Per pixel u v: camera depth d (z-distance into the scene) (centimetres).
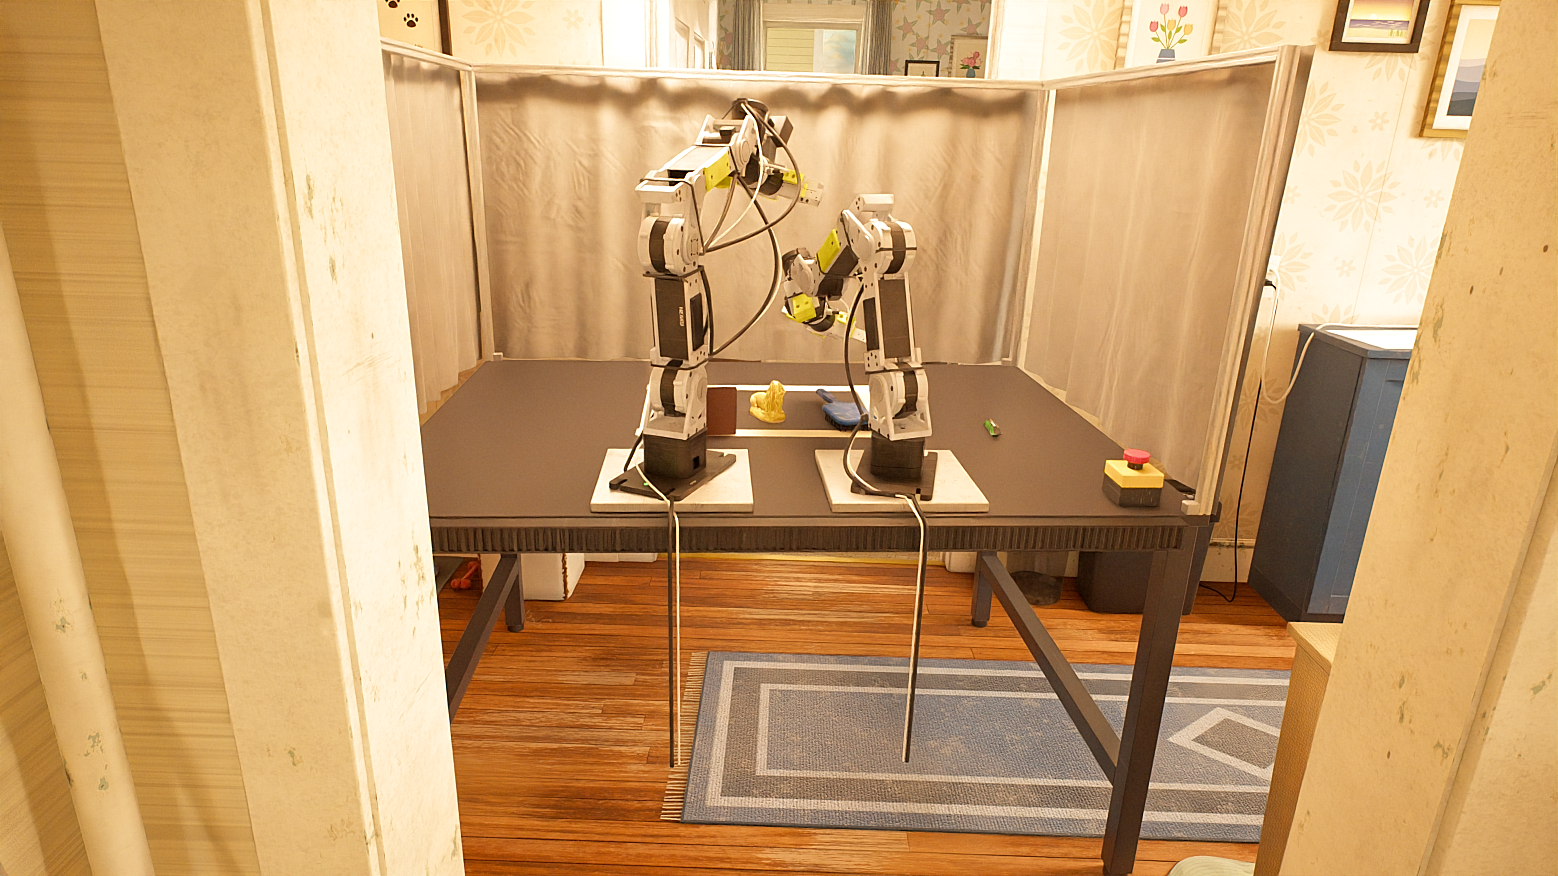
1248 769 197.5
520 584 241.3
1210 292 147.1
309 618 78.7
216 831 88.4
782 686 222.4
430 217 186.6
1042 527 138.3
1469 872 85.0
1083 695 185.0
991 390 210.3
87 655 74.4
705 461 149.4
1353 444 235.3
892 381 143.7
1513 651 77.7
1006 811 183.2
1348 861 97.7
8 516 68.9
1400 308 257.4
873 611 259.9
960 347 233.9
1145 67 161.1
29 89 67.1
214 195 67.5
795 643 242.4
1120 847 164.4
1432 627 86.3
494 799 183.3
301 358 71.8
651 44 243.7
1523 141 77.4
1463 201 84.1
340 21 75.1
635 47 238.3
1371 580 95.4
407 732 93.5
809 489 148.8
